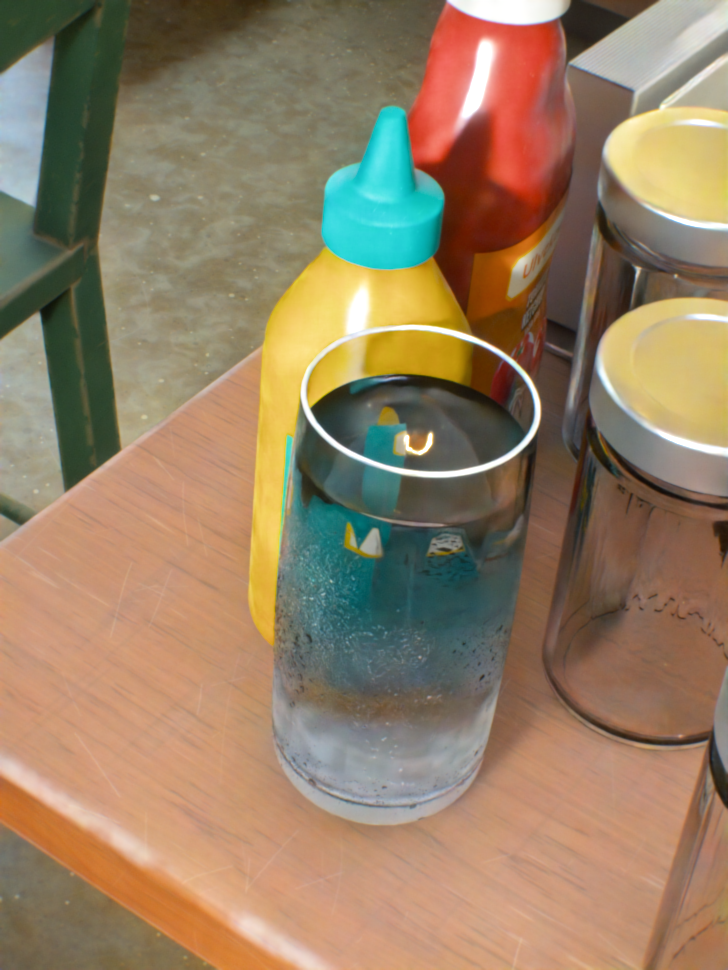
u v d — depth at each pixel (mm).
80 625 642
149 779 596
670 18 748
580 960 558
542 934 564
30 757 598
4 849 1508
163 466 704
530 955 558
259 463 605
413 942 558
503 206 612
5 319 1282
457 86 602
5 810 607
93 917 1467
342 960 552
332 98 2392
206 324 2029
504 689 636
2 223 1339
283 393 574
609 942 563
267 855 578
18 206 1355
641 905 574
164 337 2007
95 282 1362
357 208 544
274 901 565
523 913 569
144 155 2263
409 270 556
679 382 563
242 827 585
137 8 2533
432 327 542
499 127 603
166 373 1964
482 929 564
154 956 1445
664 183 643
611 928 567
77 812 585
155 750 605
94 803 587
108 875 589
